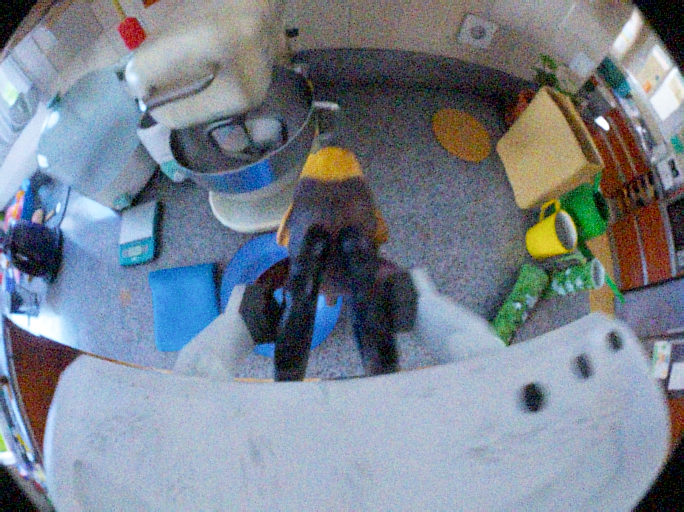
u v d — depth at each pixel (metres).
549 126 0.289
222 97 0.170
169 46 0.108
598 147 1.219
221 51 0.126
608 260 1.287
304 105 0.337
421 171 0.457
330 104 0.283
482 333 0.063
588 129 0.644
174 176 0.408
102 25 0.154
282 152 0.261
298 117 0.369
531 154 0.362
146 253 0.407
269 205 0.404
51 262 0.385
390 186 0.449
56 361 0.837
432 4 0.283
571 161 0.261
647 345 0.634
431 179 0.453
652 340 0.584
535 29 0.249
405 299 0.080
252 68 0.155
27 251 0.281
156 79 0.127
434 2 0.276
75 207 0.457
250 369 0.382
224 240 0.429
